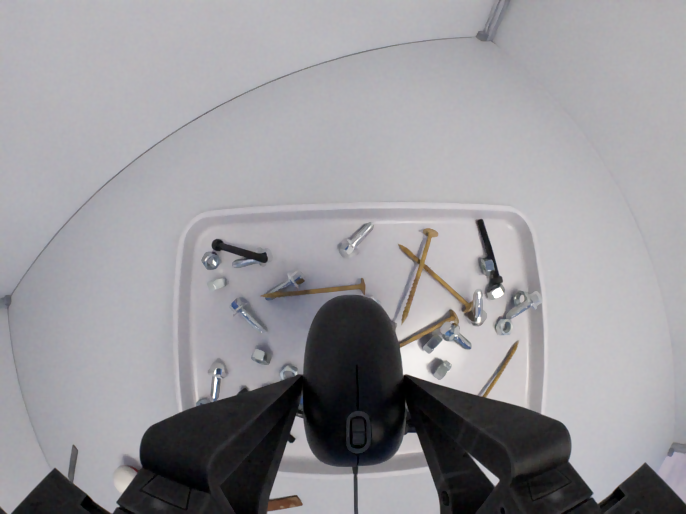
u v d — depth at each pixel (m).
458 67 0.341
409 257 0.261
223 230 0.271
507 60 0.359
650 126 0.168
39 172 0.178
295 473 0.187
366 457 0.080
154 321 0.247
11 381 0.181
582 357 0.227
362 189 0.281
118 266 0.263
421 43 0.358
